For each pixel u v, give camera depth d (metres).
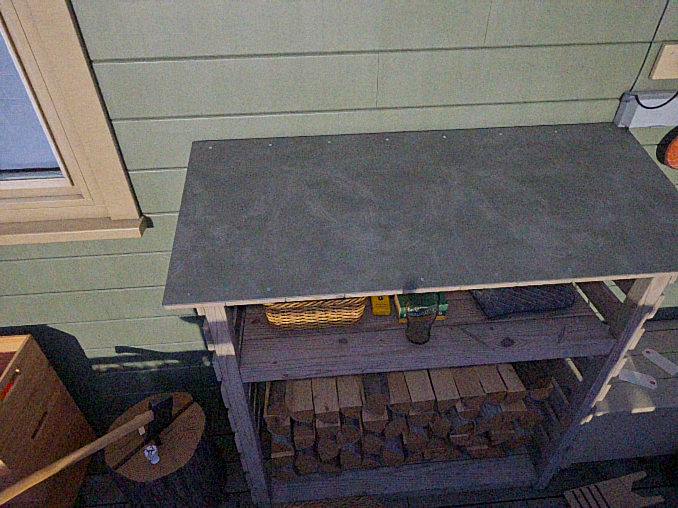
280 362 1.124
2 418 1.313
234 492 1.701
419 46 1.073
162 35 1.012
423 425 1.532
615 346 1.179
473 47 1.087
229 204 1.018
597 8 1.055
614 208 1.020
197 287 0.875
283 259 0.920
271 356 1.140
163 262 1.405
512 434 1.614
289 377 1.149
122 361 1.671
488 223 0.988
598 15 1.064
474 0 1.022
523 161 1.121
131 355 1.655
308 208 1.012
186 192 1.041
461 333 1.195
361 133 1.196
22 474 1.385
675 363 1.608
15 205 1.239
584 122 1.231
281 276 0.893
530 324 1.218
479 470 1.662
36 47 1.004
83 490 1.711
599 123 1.224
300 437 1.514
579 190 1.057
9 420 1.342
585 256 0.932
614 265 0.918
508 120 1.209
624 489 1.628
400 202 1.026
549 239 0.960
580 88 1.171
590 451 1.661
